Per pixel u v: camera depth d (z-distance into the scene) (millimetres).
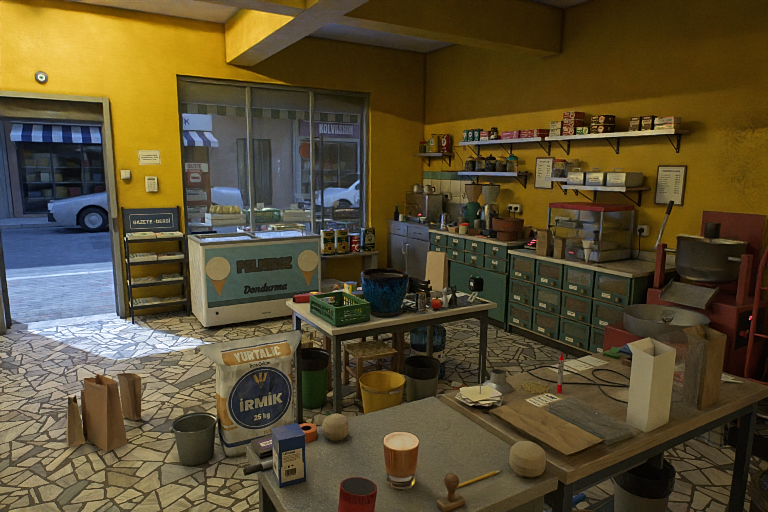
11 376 3796
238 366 2686
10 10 4476
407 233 6310
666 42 3984
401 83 6538
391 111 6526
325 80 6021
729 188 3681
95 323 5095
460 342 4631
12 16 4489
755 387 1728
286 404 2855
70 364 4036
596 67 4526
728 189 3687
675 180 3996
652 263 4141
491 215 5243
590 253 4094
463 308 2901
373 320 2656
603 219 4058
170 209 5360
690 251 3431
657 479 2021
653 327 3183
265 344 2826
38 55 4623
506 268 4855
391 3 3875
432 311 2834
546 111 5039
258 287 5044
